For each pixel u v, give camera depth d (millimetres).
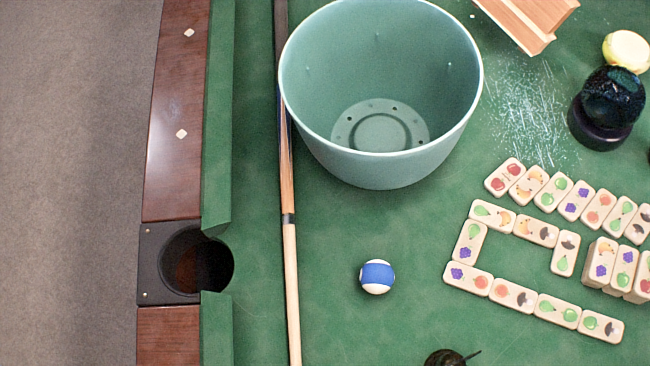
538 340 860
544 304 874
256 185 1017
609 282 848
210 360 851
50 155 1997
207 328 873
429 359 858
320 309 915
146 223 956
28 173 1974
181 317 883
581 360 838
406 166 803
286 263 932
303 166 1025
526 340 862
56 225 1872
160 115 1048
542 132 1013
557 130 1012
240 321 917
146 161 1009
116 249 1815
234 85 1113
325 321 906
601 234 922
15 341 1704
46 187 1941
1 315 1746
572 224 934
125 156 1962
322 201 993
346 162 806
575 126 980
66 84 2133
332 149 778
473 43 819
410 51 971
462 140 1019
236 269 955
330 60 974
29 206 1914
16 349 1692
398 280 923
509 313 883
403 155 757
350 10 897
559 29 1109
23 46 2258
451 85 943
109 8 2287
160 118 1045
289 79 875
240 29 1173
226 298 892
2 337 1712
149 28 2208
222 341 863
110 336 1692
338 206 987
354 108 1058
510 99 1047
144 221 960
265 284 940
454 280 903
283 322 911
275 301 926
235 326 914
